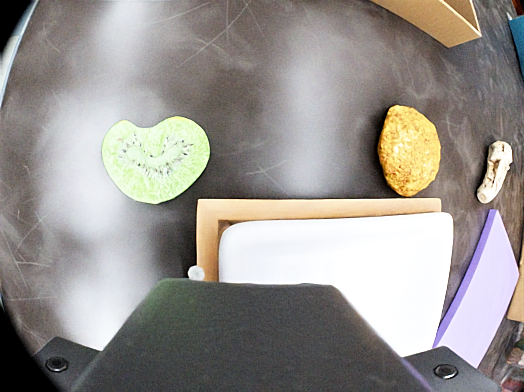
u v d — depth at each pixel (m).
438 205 0.137
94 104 0.099
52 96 0.088
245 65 0.130
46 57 0.085
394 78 0.173
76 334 0.089
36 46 0.081
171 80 0.114
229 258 0.076
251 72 0.131
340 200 0.108
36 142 0.085
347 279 0.127
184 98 0.117
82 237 0.096
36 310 0.080
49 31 0.083
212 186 0.123
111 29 0.100
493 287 0.234
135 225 0.107
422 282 0.128
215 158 0.124
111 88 0.102
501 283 0.246
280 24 0.138
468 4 0.178
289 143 0.139
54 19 0.084
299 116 0.142
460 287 0.211
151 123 0.111
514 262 0.265
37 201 0.086
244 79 0.129
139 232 0.108
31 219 0.084
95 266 0.098
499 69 0.273
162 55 0.112
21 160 0.081
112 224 0.103
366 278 0.130
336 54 0.153
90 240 0.098
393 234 0.110
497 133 0.251
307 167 0.143
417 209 0.129
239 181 0.128
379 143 0.153
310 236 0.087
